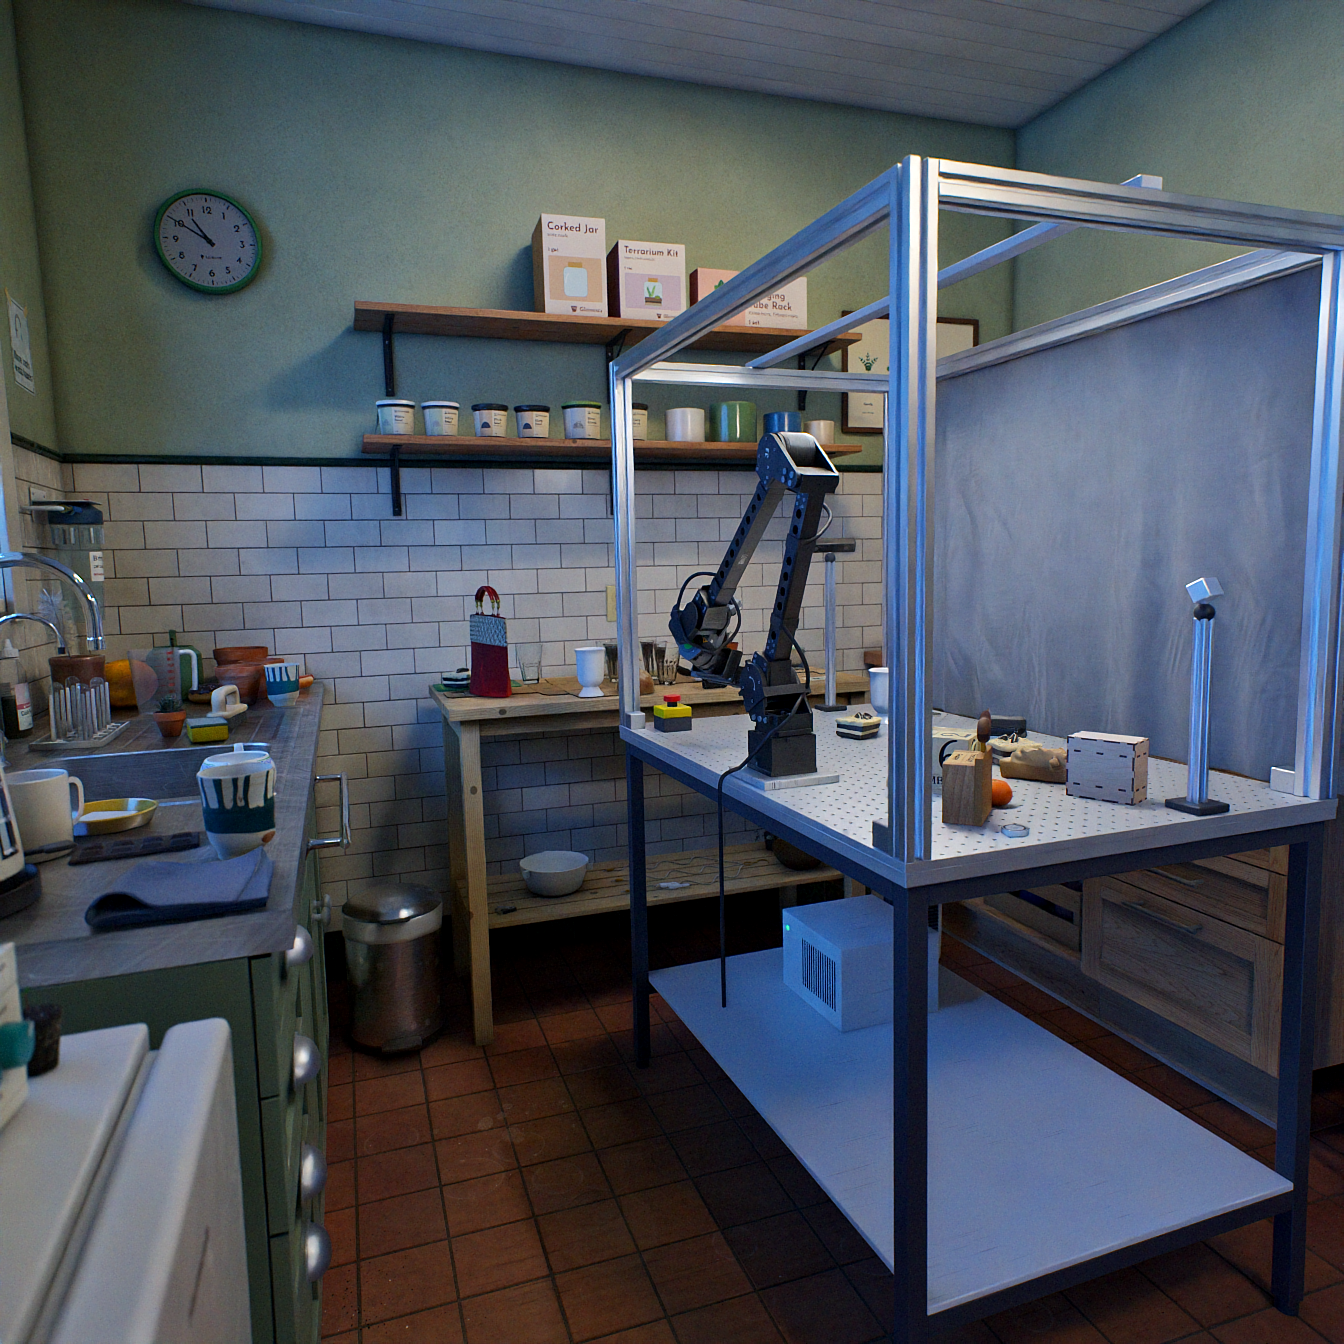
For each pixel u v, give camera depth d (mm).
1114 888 2346
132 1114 716
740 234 3072
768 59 2847
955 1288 1318
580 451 2834
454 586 2884
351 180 2687
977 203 1146
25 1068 704
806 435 1579
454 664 2907
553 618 2993
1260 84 2502
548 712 2409
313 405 2711
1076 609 1945
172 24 2515
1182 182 2737
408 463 2796
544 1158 1995
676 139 2974
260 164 2610
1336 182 2332
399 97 2707
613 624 3058
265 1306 949
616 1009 2651
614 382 2150
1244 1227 1756
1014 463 2092
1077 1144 1630
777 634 1628
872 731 2025
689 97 2975
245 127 2590
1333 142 2334
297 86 2621
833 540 2376
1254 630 1585
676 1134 2068
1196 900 2121
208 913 913
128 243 2529
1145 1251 1421
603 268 2716
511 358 2876
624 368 2079
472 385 2847
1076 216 1200
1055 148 3192
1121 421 1809
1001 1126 1685
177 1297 565
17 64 2408
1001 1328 1537
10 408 2163
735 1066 1901
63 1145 653
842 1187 1530
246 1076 921
